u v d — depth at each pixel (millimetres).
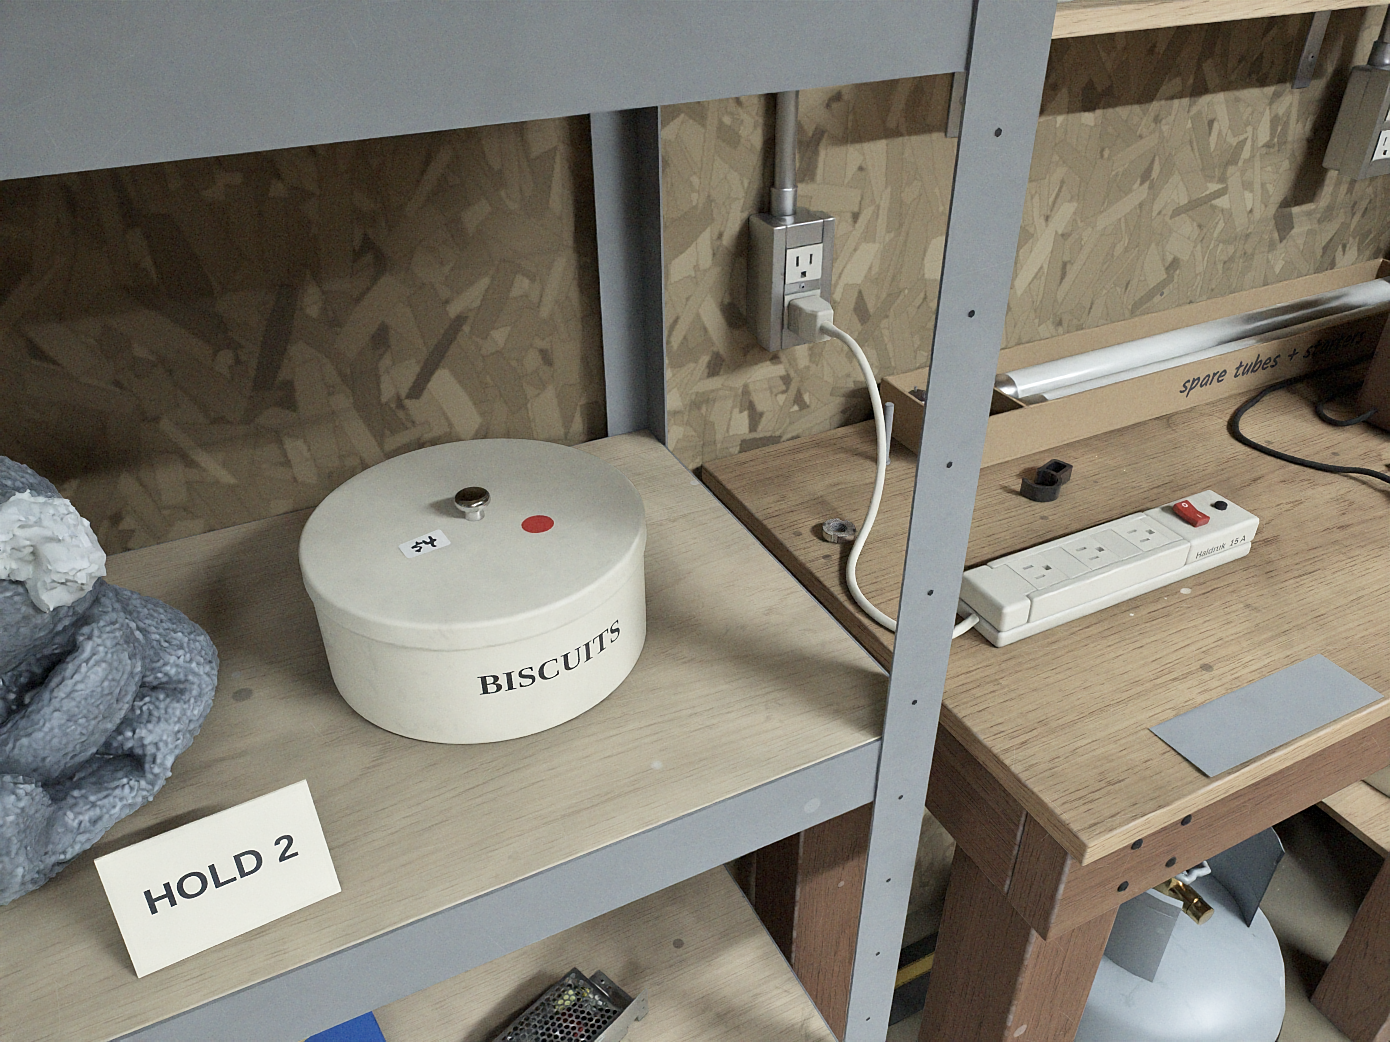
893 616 765
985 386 488
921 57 389
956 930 835
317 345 763
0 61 269
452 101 323
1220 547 799
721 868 1007
